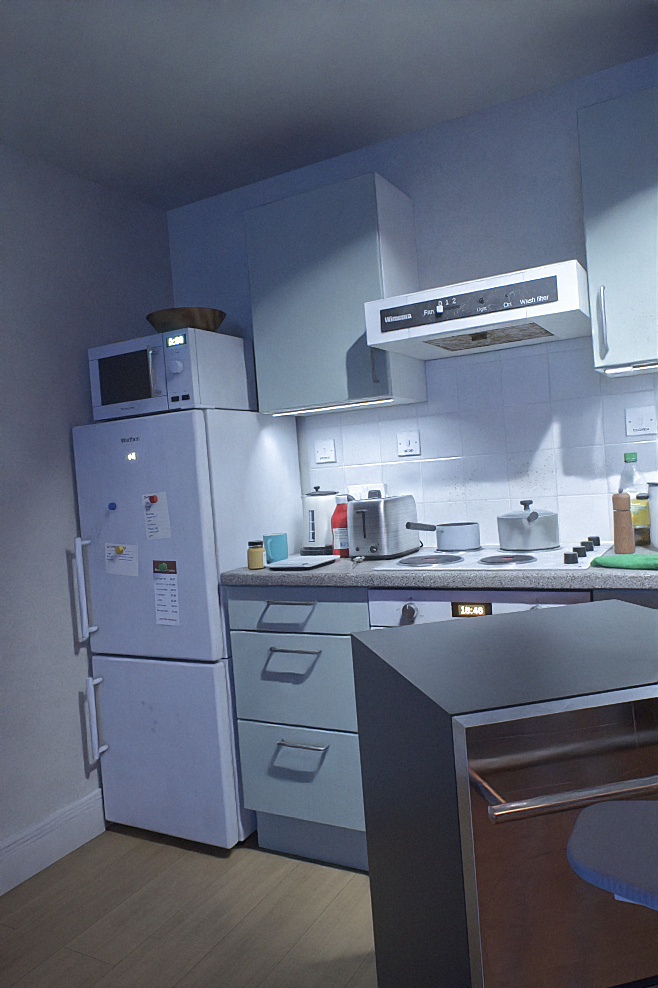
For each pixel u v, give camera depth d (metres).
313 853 2.243
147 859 2.320
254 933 1.899
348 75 2.106
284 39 1.909
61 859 2.362
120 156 2.505
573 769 0.900
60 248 2.534
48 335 2.468
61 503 2.475
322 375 2.354
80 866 2.309
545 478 2.331
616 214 1.896
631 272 1.887
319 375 2.359
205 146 2.480
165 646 2.339
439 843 1.001
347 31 1.895
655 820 0.675
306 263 2.359
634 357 1.895
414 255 2.487
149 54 1.929
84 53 1.902
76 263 2.594
